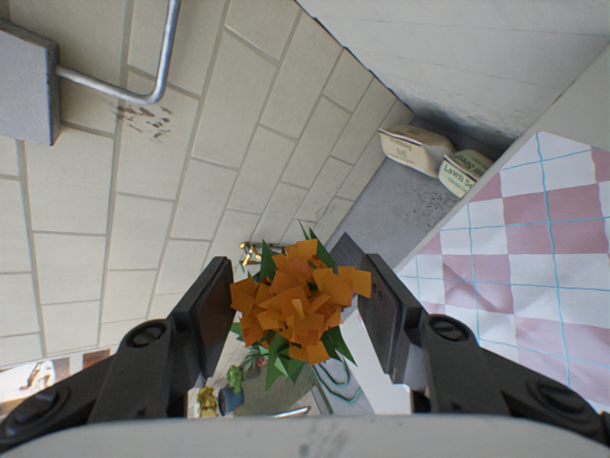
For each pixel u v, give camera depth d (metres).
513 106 0.526
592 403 0.218
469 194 0.311
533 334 0.252
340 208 1.408
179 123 0.727
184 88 0.673
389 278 0.080
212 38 0.629
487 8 0.313
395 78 0.827
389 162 1.270
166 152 0.764
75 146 0.648
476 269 0.297
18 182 0.644
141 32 0.563
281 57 0.736
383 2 0.433
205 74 0.674
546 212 0.253
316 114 0.922
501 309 0.274
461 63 0.478
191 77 0.664
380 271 0.085
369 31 0.586
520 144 0.275
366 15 0.509
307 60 0.775
